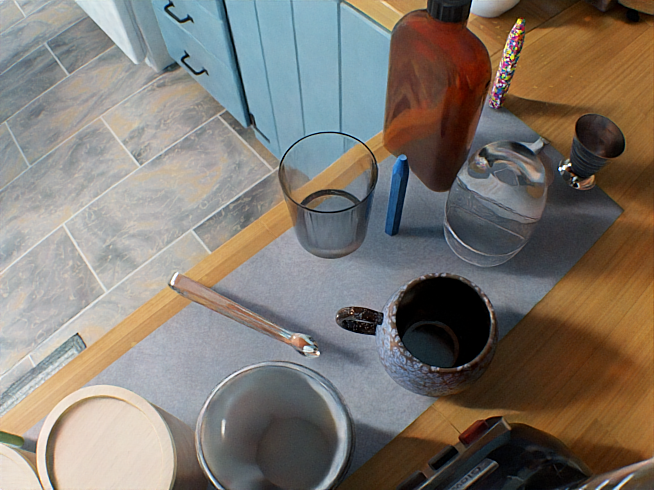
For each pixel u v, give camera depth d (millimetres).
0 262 1540
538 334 468
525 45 620
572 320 472
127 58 1884
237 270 501
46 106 1806
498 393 447
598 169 493
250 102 1388
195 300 487
